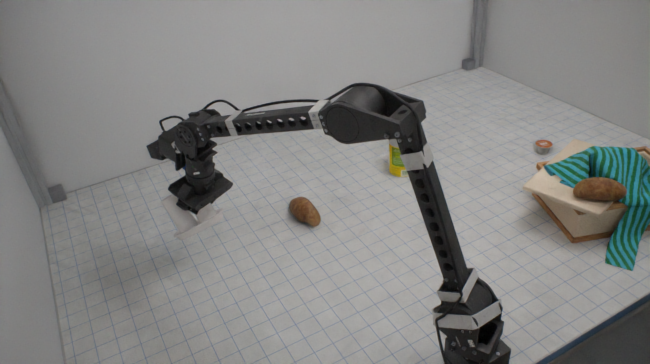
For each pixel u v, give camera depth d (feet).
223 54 5.484
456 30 6.826
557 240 4.244
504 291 3.845
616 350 5.335
